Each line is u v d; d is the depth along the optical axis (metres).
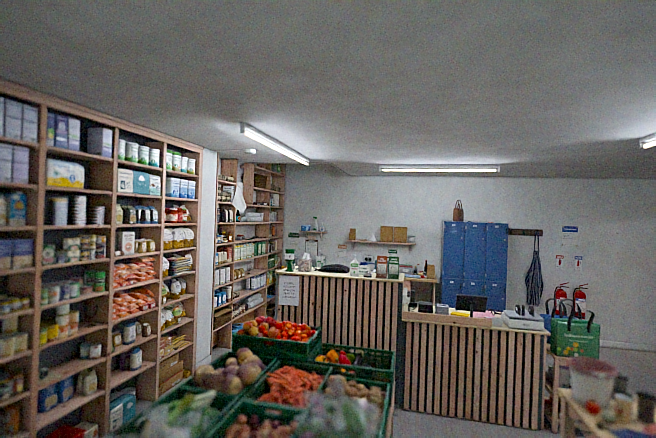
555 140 3.148
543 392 3.189
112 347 2.968
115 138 2.881
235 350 2.784
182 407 1.909
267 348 2.737
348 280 3.566
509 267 5.755
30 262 2.292
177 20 1.380
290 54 1.639
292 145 3.787
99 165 2.907
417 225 6.087
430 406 3.376
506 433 3.126
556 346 3.158
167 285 3.903
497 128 2.812
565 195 5.581
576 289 5.536
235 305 5.024
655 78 1.765
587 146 3.344
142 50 1.651
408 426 3.181
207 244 4.238
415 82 1.923
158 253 3.419
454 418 3.335
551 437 3.091
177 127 3.150
